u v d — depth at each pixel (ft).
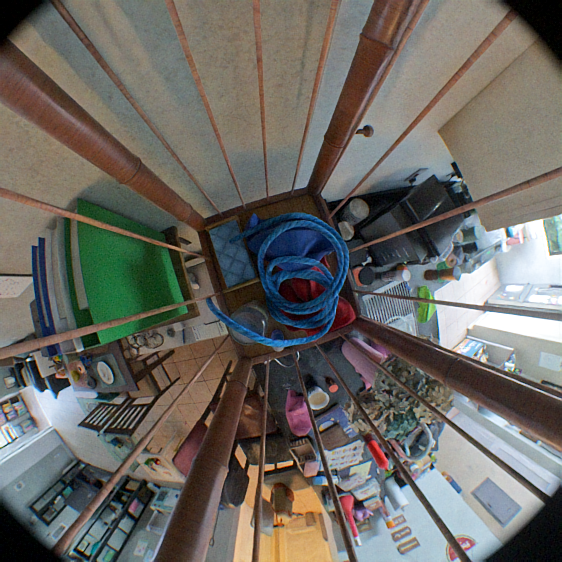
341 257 0.945
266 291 1.115
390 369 0.866
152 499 4.307
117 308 0.726
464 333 5.585
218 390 3.688
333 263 1.240
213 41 0.264
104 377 2.987
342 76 0.490
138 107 0.270
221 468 0.331
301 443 2.018
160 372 5.461
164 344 3.101
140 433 5.288
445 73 0.348
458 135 0.730
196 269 2.738
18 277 0.672
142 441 0.220
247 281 1.160
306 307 1.014
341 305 1.139
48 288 0.550
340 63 0.418
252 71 0.426
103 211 0.770
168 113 0.490
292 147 1.017
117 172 0.403
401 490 2.045
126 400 3.858
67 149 0.346
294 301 1.093
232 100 0.548
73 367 3.010
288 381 2.069
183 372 5.475
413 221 1.671
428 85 0.465
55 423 5.039
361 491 1.829
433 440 2.278
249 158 1.019
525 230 3.404
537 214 0.377
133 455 0.178
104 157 0.321
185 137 0.663
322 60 0.277
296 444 2.017
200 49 0.279
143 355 5.478
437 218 0.365
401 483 2.234
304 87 0.549
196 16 0.165
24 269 0.702
